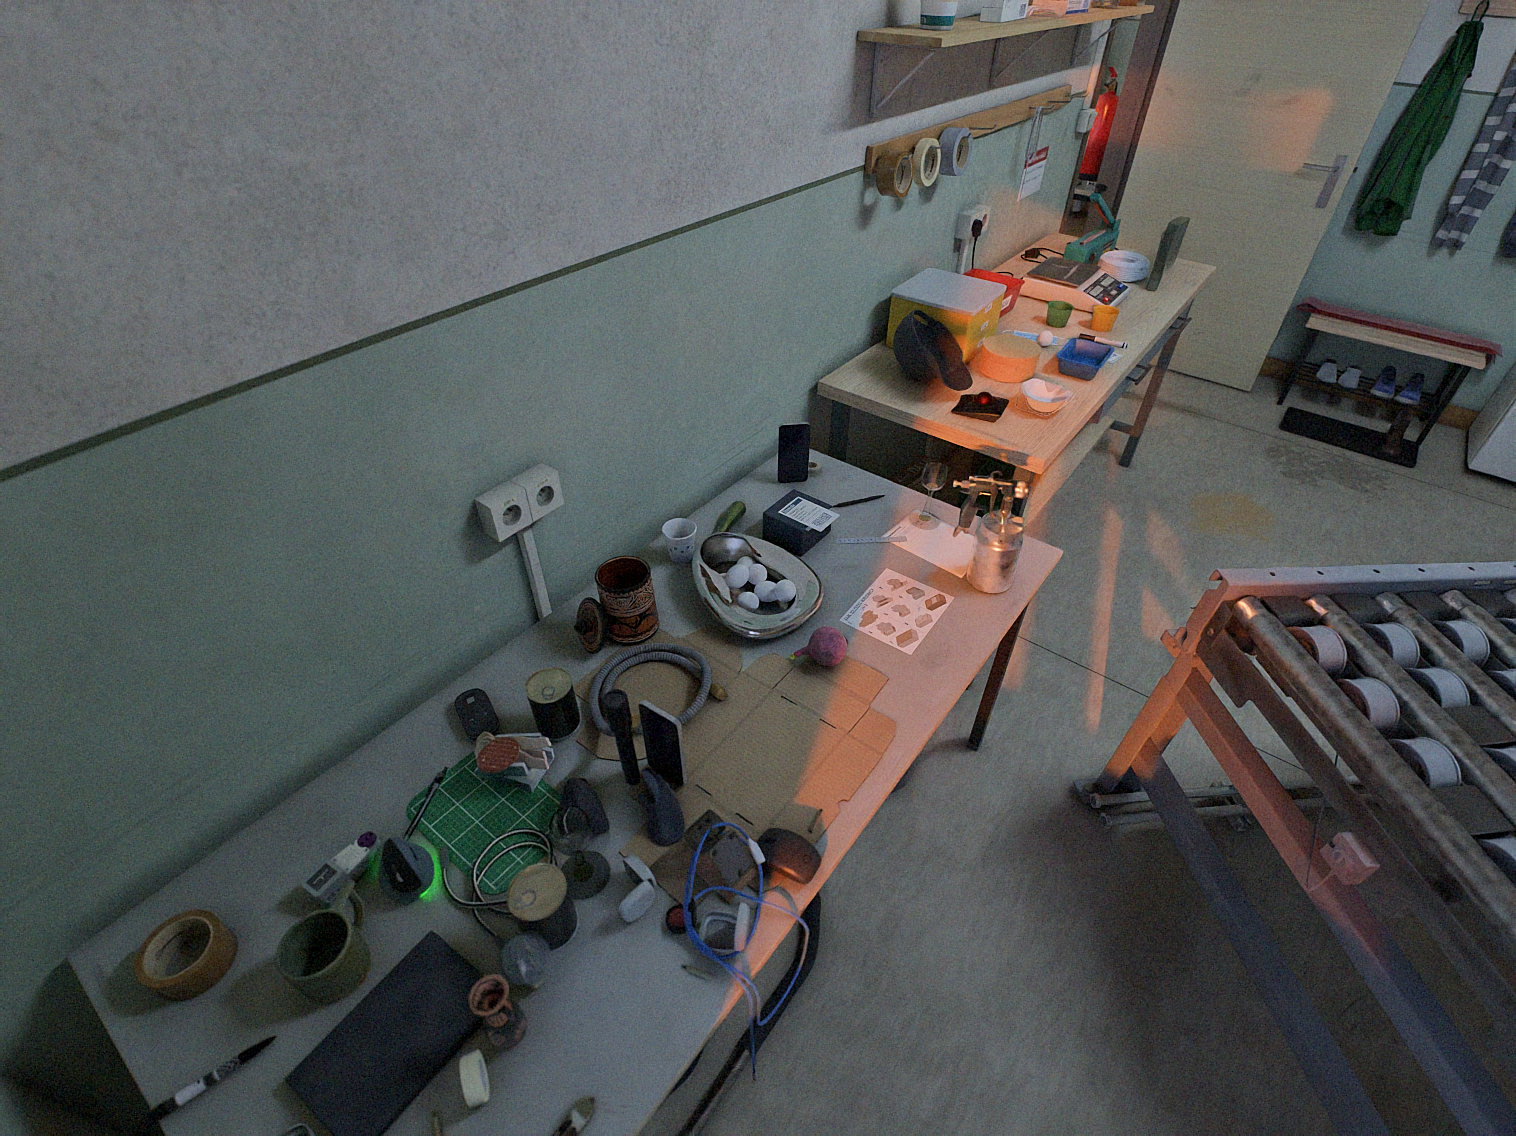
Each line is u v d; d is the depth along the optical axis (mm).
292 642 1096
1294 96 3109
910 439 2737
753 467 1937
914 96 1827
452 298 1077
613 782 1205
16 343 722
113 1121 1176
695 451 1706
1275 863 1866
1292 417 3609
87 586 856
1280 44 3051
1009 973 1664
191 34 732
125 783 981
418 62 910
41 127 675
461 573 1301
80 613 861
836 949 1702
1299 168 3222
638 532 1659
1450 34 2928
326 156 873
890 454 2643
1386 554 2814
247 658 1049
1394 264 3406
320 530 1060
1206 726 1600
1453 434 3515
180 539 916
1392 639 1385
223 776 1093
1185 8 3176
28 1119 978
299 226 881
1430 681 1305
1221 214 3484
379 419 1063
